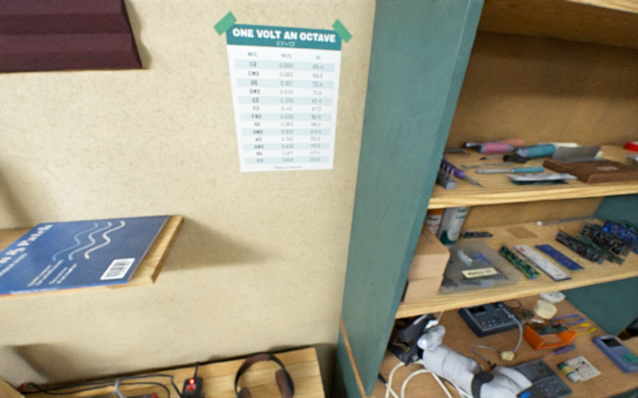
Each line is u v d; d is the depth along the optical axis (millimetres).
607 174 430
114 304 698
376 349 565
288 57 471
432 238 510
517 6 296
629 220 754
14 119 440
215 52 447
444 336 819
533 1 271
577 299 914
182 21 416
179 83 462
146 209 574
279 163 576
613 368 725
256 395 766
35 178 497
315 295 828
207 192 581
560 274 590
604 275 597
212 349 877
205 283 718
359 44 481
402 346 788
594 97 610
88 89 440
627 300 770
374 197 515
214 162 548
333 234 711
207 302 758
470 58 511
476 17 250
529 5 288
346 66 498
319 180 617
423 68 323
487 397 487
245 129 524
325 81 504
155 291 701
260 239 675
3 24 361
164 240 509
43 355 750
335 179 623
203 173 556
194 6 409
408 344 776
